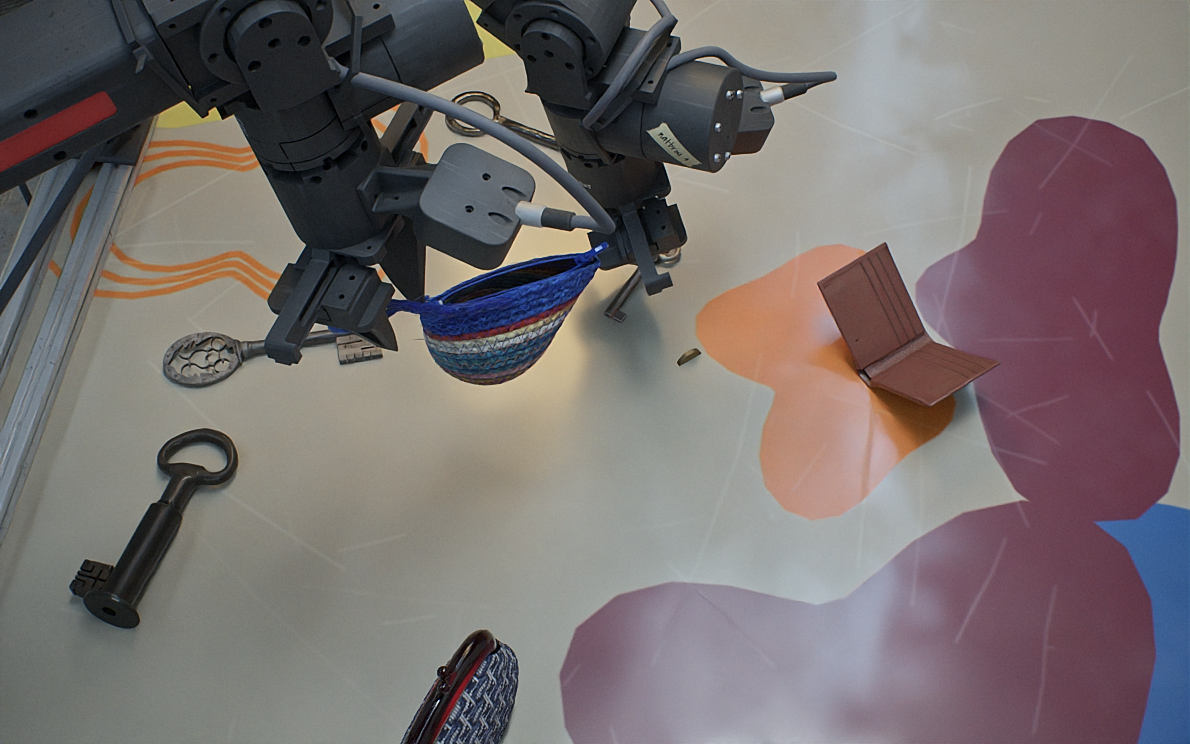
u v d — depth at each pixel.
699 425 1.224
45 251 1.295
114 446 1.226
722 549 1.175
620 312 1.267
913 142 1.347
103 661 1.144
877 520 1.183
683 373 1.246
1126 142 1.342
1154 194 1.316
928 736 1.105
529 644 1.143
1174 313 1.262
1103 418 1.219
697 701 1.121
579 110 1.074
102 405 1.243
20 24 0.765
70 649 1.149
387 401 1.239
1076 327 1.258
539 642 1.144
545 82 1.045
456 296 1.076
